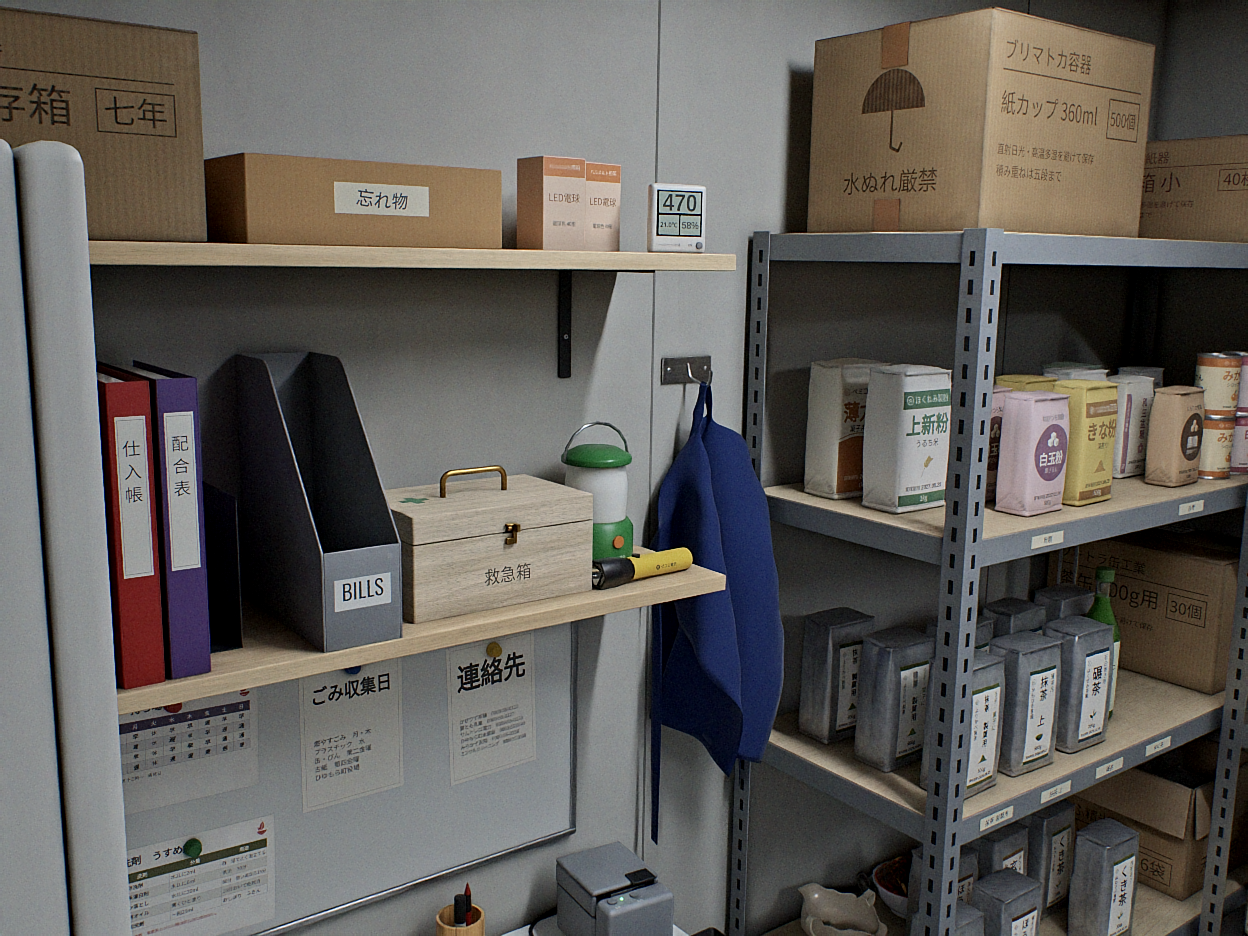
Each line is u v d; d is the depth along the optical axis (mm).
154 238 1112
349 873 1615
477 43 1559
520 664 1737
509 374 1665
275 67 1403
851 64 1767
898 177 1716
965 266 1566
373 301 1524
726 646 1783
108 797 236
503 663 1718
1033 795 1815
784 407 2009
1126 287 2600
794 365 2008
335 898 1608
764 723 1858
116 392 1112
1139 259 1770
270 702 1507
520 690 1744
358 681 1579
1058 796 1861
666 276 1811
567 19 1636
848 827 2287
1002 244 1558
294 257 1186
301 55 1420
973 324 1564
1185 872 2273
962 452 1597
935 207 1669
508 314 1650
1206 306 2525
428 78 1524
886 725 1843
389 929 1682
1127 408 2089
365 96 1476
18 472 217
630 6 1697
